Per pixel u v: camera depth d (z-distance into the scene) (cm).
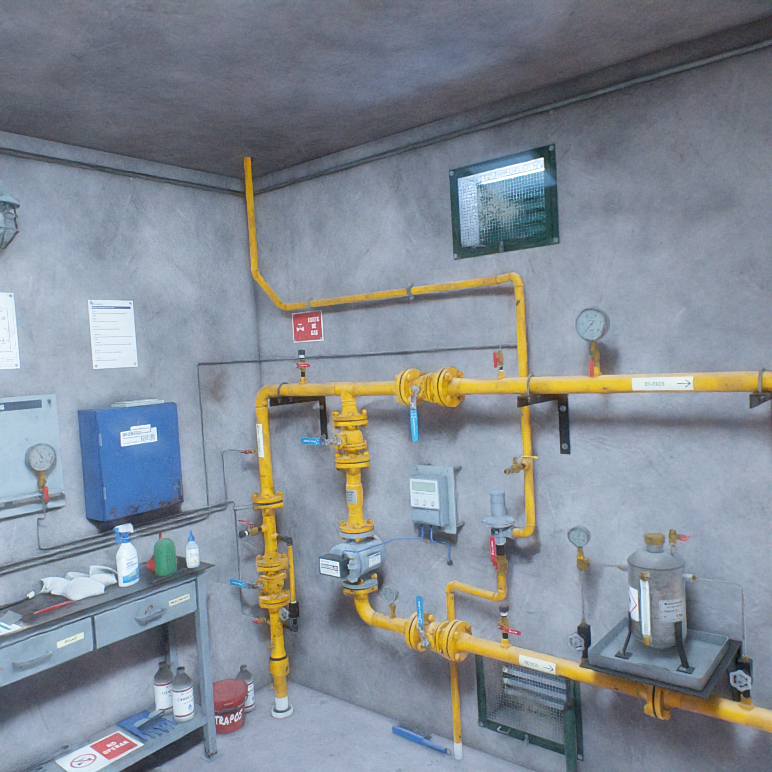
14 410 267.4
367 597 299.6
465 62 230.1
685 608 215.2
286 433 359.5
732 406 224.3
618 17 204.4
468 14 197.1
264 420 330.3
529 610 277.1
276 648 335.4
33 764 268.8
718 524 229.8
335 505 341.1
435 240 292.1
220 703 319.2
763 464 219.9
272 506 328.1
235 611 353.5
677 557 215.4
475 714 297.6
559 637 269.7
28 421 271.5
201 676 302.5
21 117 255.6
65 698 284.5
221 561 347.1
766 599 222.3
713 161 222.4
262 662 366.9
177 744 316.9
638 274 240.0
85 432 287.4
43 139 281.0
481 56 226.1
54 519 282.1
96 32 194.6
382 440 318.8
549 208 257.6
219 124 275.7
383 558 298.9
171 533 324.8
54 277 283.7
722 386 200.2
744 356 221.0
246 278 362.5
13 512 266.6
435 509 282.6
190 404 334.2
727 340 223.8
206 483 337.9
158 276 321.5
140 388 313.4
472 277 282.1
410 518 311.9
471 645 262.6
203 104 253.5
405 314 305.0
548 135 256.9
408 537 313.5
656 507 242.2
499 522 259.9
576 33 213.4
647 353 240.2
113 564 301.9
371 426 322.4
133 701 308.3
